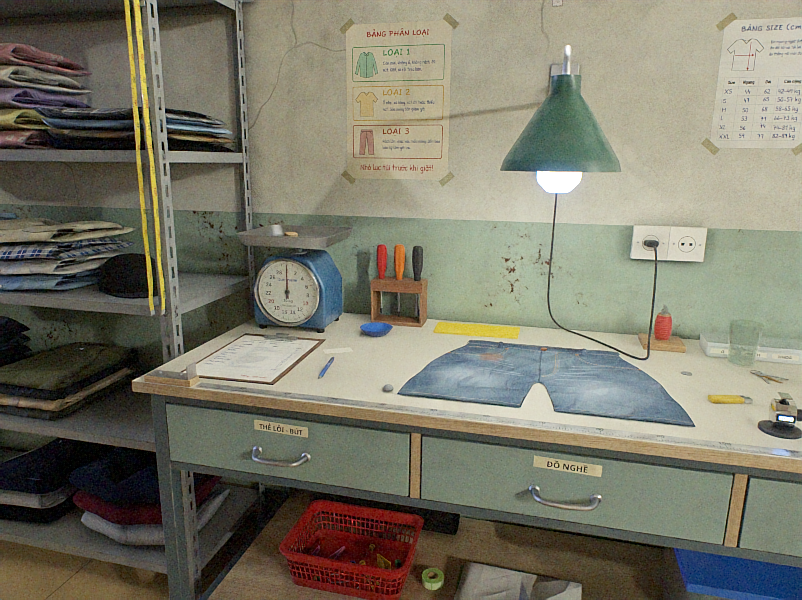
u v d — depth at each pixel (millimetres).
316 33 1660
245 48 1722
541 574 1598
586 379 1267
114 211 1958
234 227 1859
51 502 1833
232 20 1697
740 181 1474
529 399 1167
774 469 952
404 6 1585
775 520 997
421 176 1673
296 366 1341
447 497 1145
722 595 1195
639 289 1592
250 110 1760
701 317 1567
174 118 1482
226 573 1611
